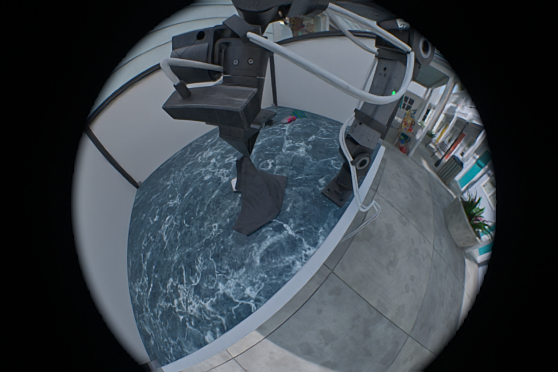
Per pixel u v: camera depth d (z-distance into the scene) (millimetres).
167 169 478
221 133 151
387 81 84
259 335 632
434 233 900
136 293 129
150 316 107
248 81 94
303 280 205
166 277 187
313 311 747
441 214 1035
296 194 318
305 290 861
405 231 1031
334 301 776
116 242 160
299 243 246
